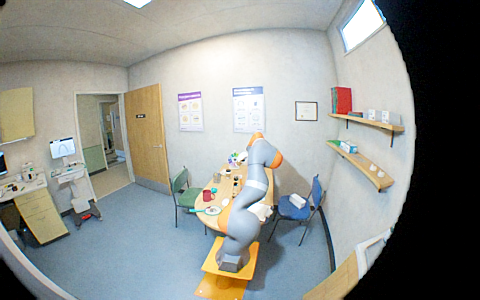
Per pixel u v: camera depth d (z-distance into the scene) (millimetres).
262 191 612
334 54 923
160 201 2330
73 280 462
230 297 569
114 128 5026
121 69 2654
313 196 1015
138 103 2493
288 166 1584
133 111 2599
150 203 2263
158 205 2209
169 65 2243
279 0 752
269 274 718
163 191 2570
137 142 2686
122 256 1082
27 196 719
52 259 567
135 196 2471
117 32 1349
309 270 513
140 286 714
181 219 1848
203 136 2161
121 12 977
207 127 2103
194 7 1084
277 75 1480
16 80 787
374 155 387
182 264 1057
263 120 1680
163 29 1506
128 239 1384
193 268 997
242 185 1356
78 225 1336
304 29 1097
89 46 1460
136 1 811
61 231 1015
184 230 1615
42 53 1003
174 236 1504
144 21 1251
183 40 1884
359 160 532
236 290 638
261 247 1124
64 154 1519
